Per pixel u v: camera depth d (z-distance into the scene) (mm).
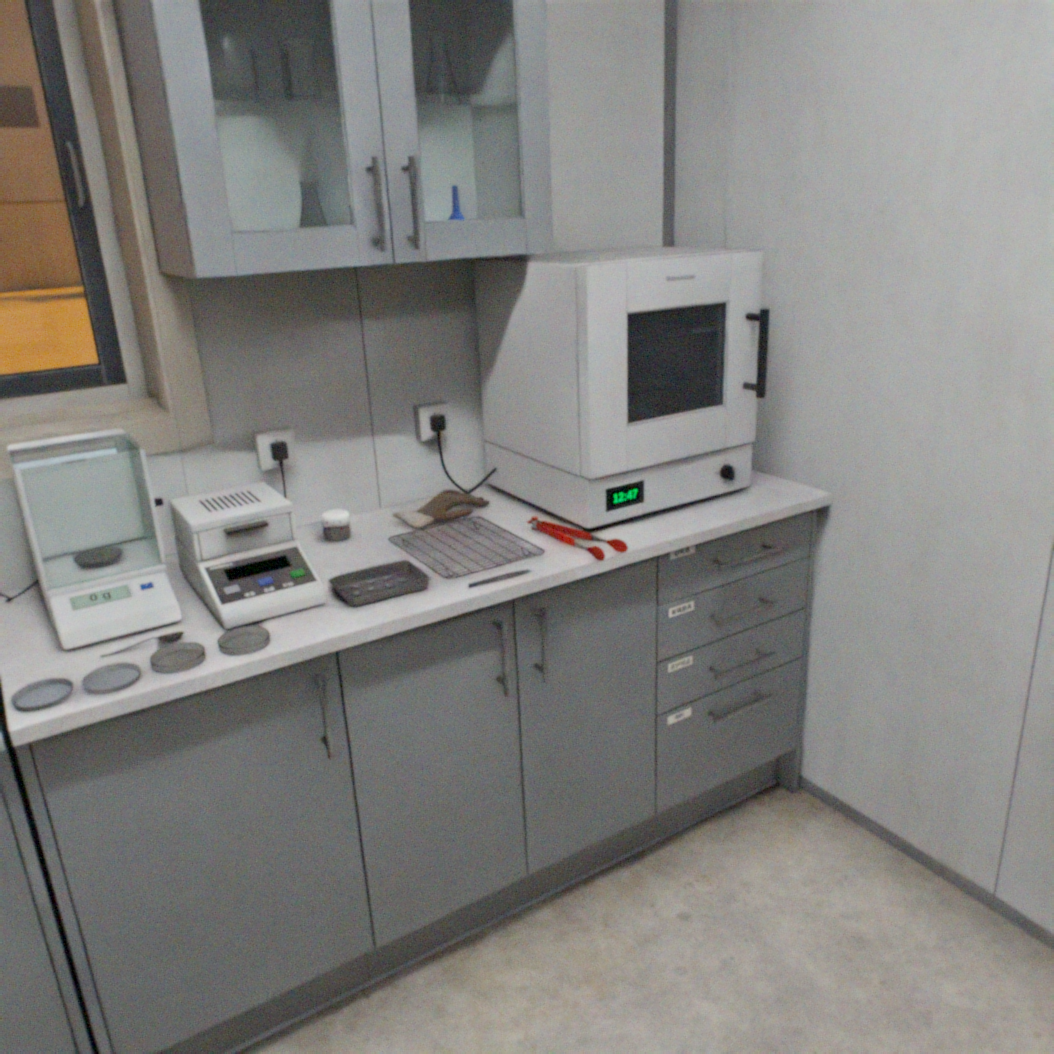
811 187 2095
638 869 2281
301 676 1611
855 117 1959
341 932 1815
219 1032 1800
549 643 1903
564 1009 1895
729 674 2181
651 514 2116
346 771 1717
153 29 1464
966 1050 1765
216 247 1586
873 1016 1847
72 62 1853
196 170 1536
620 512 2026
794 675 2393
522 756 1950
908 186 1889
